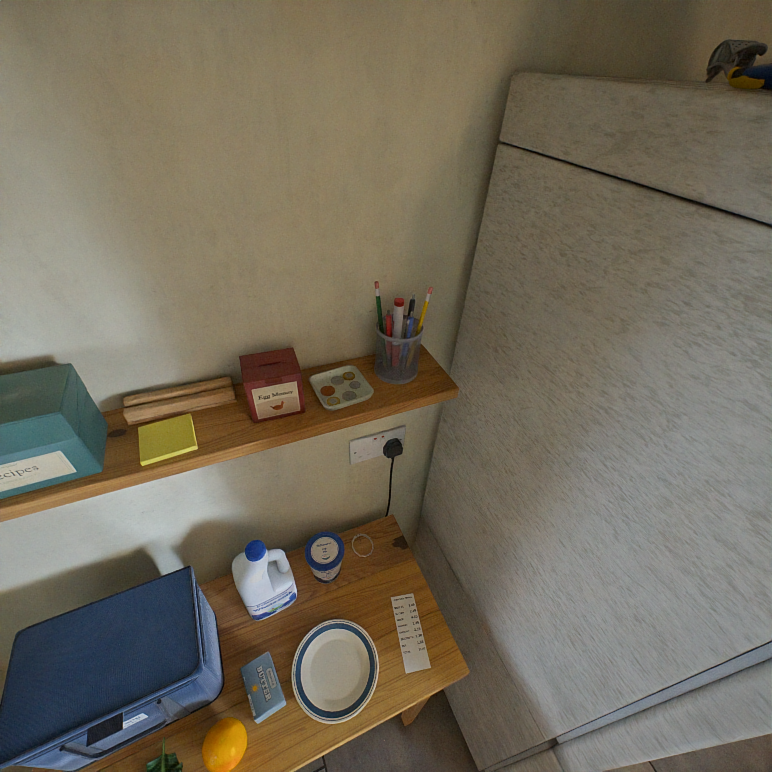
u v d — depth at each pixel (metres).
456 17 0.473
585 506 0.562
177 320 0.569
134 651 0.685
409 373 0.688
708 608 0.427
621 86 0.388
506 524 0.769
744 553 0.381
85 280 0.491
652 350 0.419
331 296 0.646
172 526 0.846
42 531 0.714
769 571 0.364
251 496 0.889
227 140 0.459
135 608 0.736
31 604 0.824
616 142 0.404
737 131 0.314
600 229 0.443
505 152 0.549
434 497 1.082
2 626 0.831
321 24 0.428
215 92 0.428
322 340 0.695
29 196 0.421
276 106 0.457
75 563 0.799
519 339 0.611
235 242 0.533
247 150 0.473
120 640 0.696
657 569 0.475
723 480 0.383
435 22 0.467
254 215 0.522
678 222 0.368
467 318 0.731
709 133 0.331
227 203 0.500
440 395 0.687
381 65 0.473
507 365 0.653
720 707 0.440
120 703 0.631
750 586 0.382
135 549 0.846
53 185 0.423
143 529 0.816
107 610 0.731
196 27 0.391
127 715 0.653
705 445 0.391
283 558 0.856
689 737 0.488
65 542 0.753
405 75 0.490
